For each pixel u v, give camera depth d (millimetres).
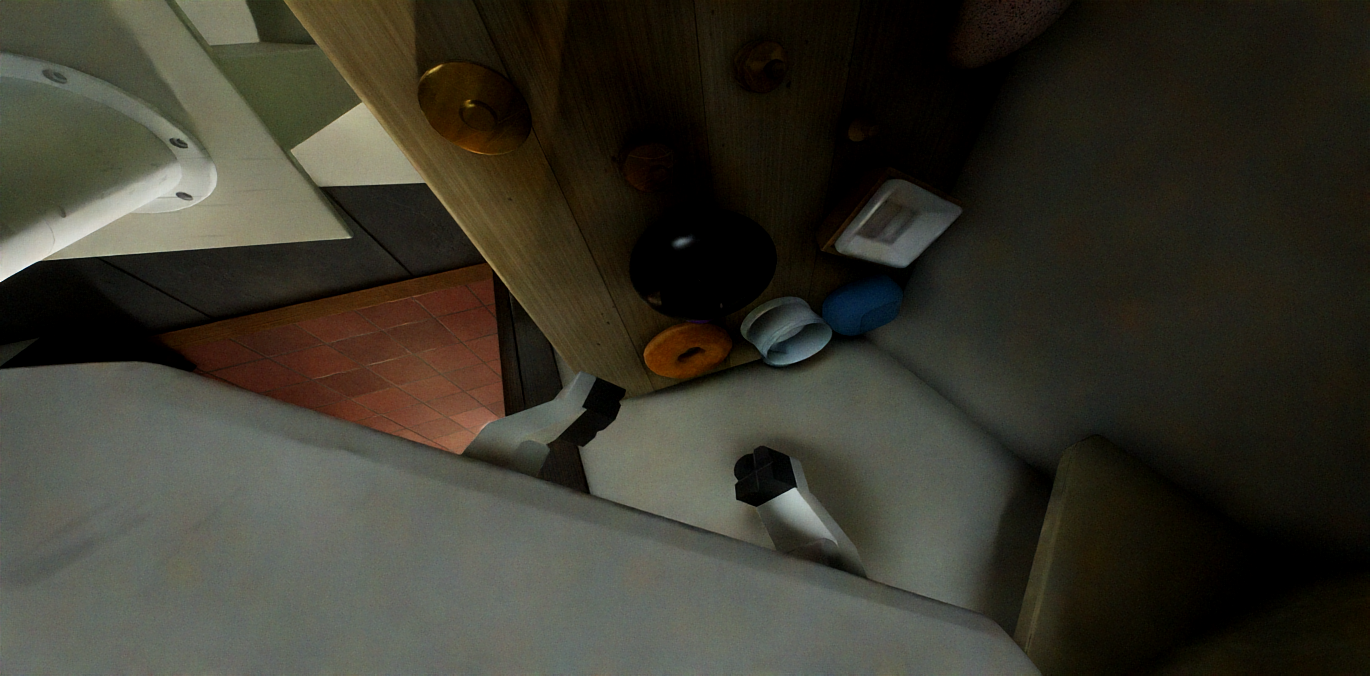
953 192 405
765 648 61
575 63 214
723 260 262
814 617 71
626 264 336
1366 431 234
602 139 250
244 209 342
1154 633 265
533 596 50
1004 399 464
